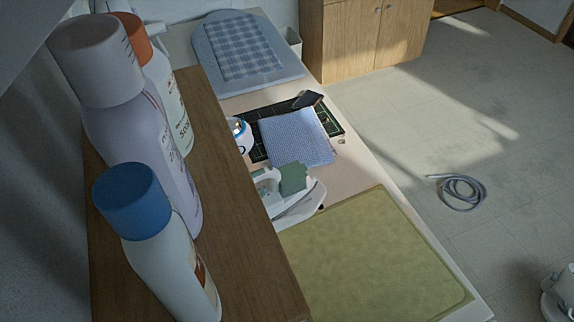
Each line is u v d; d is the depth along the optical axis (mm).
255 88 1262
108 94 260
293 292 357
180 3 1564
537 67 2751
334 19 2242
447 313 773
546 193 2004
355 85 2658
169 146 314
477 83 2642
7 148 299
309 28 2449
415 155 2206
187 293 265
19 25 151
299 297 354
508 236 1840
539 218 1903
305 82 1308
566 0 2769
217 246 391
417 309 781
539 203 1963
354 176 1025
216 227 407
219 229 405
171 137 328
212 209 422
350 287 815
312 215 940
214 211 421
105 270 376
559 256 1764
